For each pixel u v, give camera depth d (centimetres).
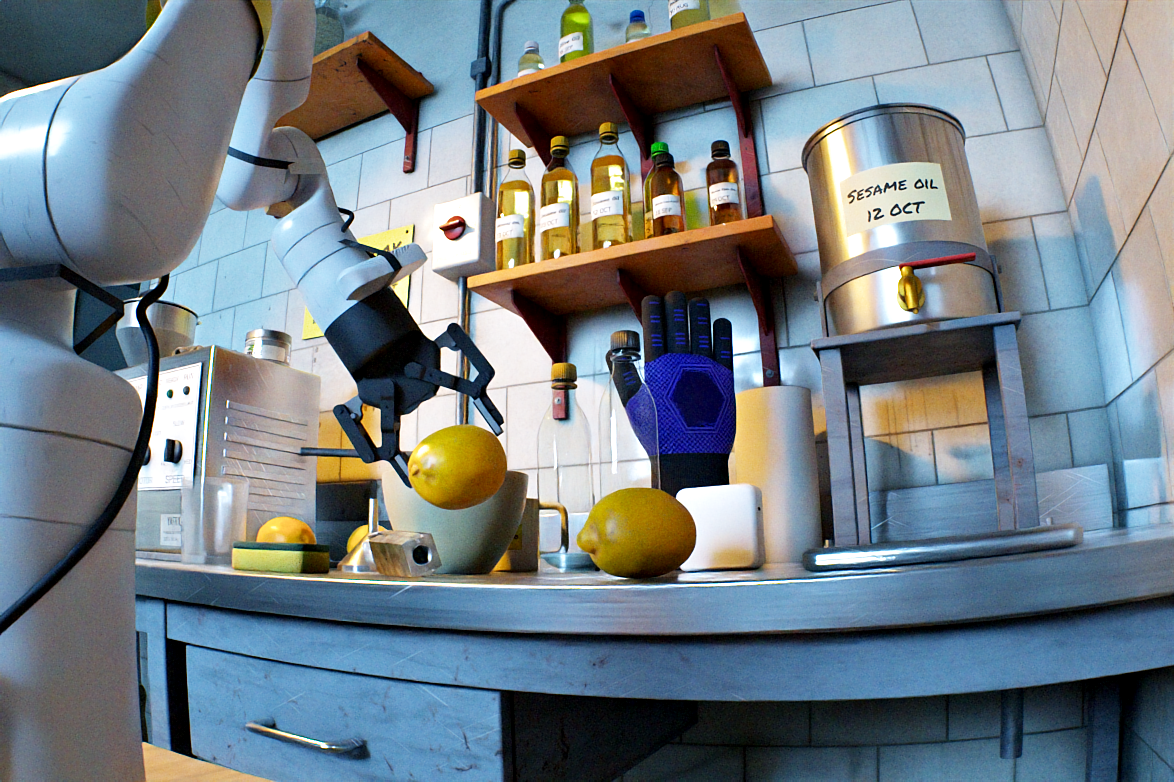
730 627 44.5
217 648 68.0
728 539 67.2
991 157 103.9
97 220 22.9
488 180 141.6
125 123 23.0
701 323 90.9
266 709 64.2
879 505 100.1
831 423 76.9
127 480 23.5
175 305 135.0
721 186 102.9
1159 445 67.1
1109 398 87.5
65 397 21.6
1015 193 101.3
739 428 98.7
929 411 101.1
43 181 22.1
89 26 225.8
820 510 96.1
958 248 76.6
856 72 116.3
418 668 57.3
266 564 72.9
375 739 58.3
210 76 28.2
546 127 132.6
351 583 57.6
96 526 21.6
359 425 64.5
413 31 165.3
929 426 100.7
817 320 111.0
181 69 26.0
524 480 88.2
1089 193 83.2
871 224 80.0
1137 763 69.9
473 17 157.5
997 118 104.5
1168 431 63.8
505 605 51.3
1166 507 65.2
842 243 83.2
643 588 47.4
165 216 25.2
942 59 110.2
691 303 92.0
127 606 23.4
